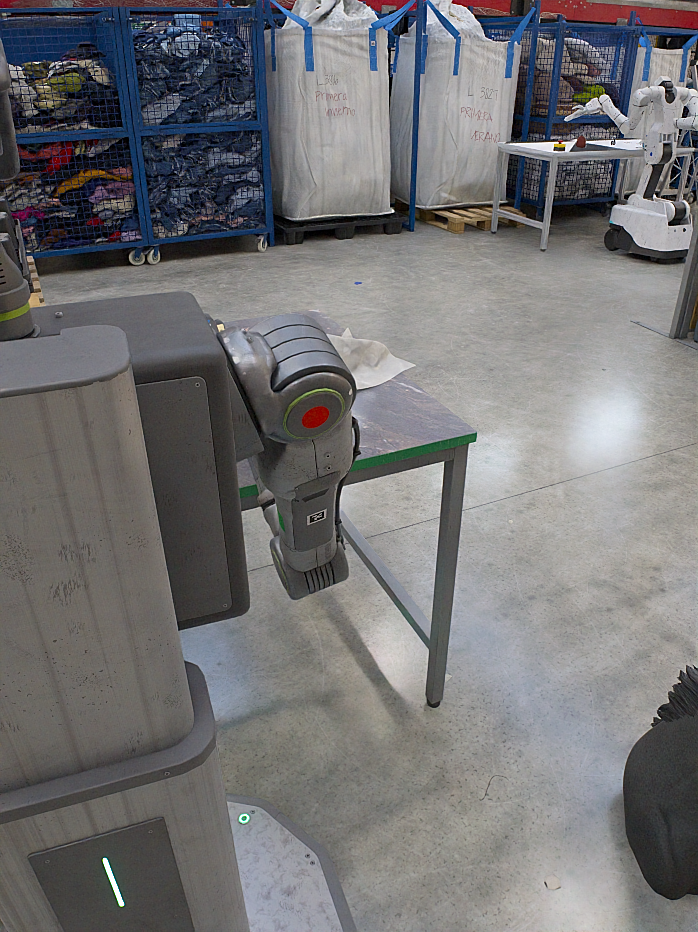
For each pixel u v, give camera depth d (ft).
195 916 2.311
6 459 1.372
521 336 13.408
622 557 7.561
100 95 15.668
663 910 4.369
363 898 4.468
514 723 5.683
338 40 17.706
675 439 9.875
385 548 7.703
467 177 21.042
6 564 1.483
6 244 7.704
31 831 1.836
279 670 6.179
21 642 1.593
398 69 21.093
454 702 5.874
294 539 3.111
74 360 1.424
